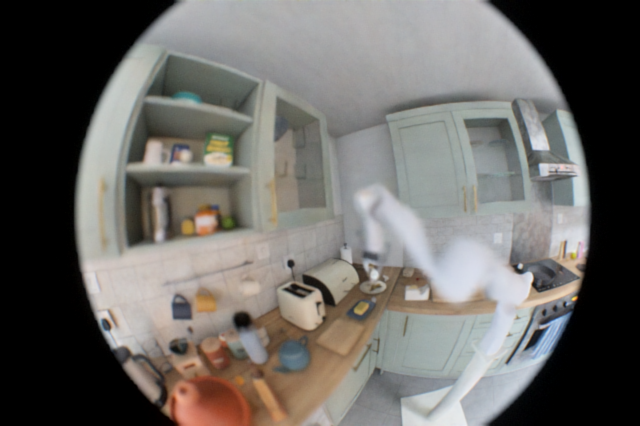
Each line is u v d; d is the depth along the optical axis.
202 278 0.506
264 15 0.224
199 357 0.270
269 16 0.237
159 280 0.321
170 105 0.224
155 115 0.213
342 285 0.971
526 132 0.402
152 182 0.287
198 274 0.493
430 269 0.236
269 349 0.486
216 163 0.493
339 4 0.223
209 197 0.569
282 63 0.534
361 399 0.615
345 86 0.787
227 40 0.279
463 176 0.731
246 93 0.543
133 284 0.201
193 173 0.360
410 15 0.224
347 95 0.884
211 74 0.337
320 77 0.690
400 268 1.288
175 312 0.300
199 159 0.515
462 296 0.169
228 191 0.656
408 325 0.746
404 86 0.743
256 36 0.321
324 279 0.931
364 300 0.866
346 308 0.822
